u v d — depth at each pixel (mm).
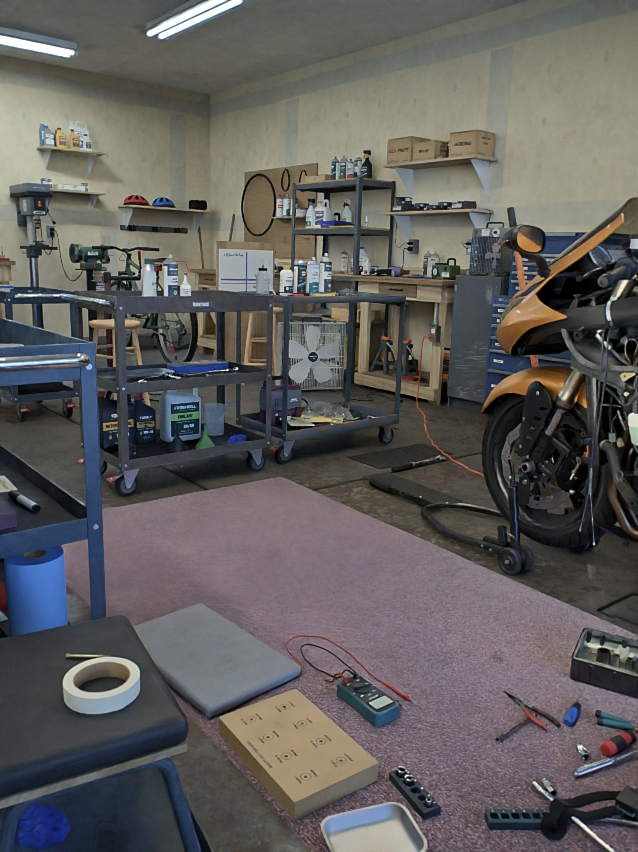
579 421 2356
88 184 7332
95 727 965
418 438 4284
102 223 7500
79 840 1169
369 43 5906
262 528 2771
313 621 2073
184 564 2427
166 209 7657
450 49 5380
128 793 1274
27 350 1309
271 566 2433
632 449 2156
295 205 6430
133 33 5839
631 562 2573
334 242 6653
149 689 1053
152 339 8113
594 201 4645
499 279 4758
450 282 5086
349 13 5202
